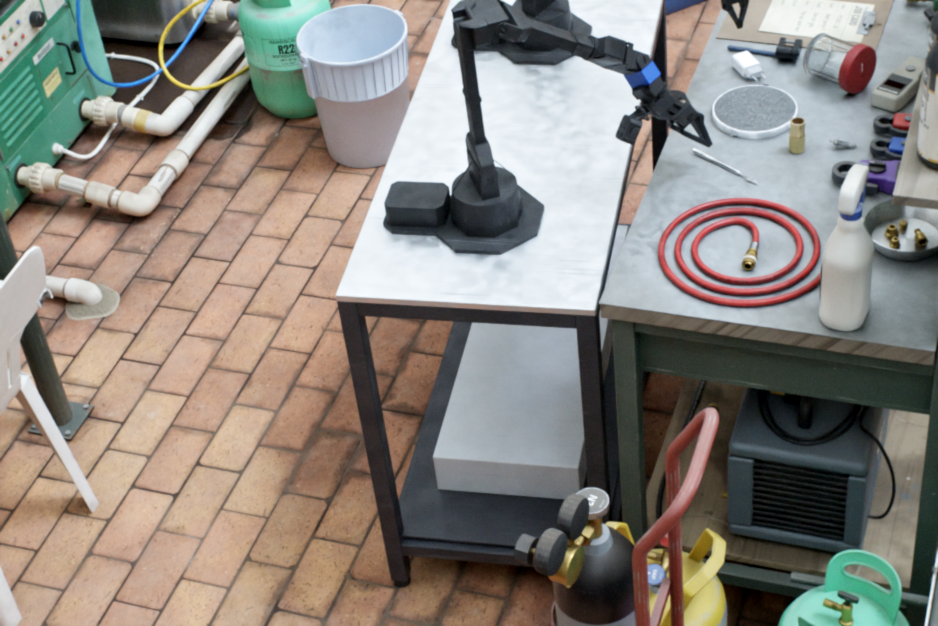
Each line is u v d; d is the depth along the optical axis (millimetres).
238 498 3838
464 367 3719
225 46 5336
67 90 4903
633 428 3103
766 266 2930
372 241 3163
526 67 3559
